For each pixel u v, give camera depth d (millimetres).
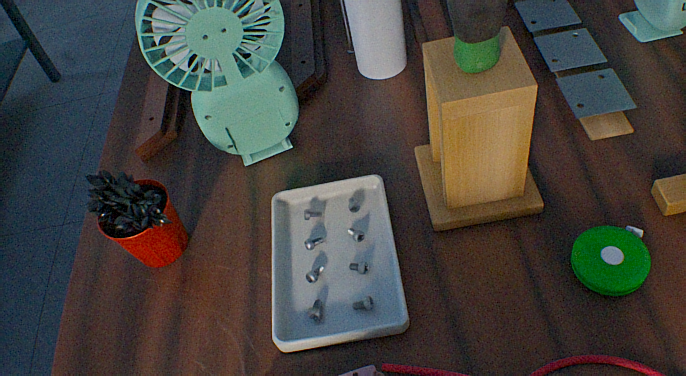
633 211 382
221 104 418
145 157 497
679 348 315
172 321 390
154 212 366
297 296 382
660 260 354
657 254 358
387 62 504
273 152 476
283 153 478
